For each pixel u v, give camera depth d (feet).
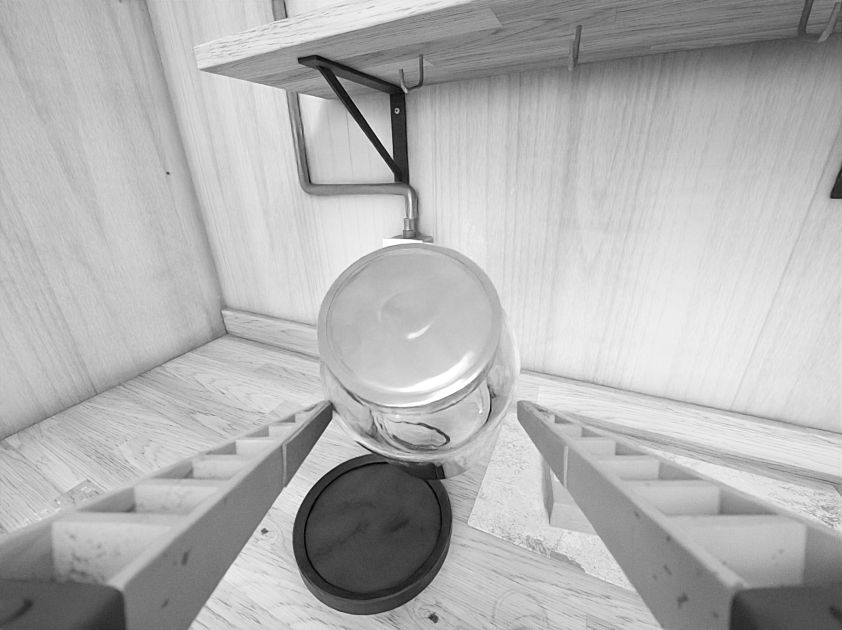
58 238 1.891
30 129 1.729
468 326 0.455
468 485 1.453
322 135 1.889
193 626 1.011
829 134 1.071
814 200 1.142
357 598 1.014
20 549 0.200
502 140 1.504
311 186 1.978
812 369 1.312
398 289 0.497
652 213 1.362
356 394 0.422
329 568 1.112
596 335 1.636
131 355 2.307
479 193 1.633
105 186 2.050
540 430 0.427
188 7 1.965
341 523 1.256
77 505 0.233
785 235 1.208
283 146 2.031
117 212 2.124
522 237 1.620
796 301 1.261
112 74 1.997
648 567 0.222
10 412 1.808
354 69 1.266
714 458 1.531
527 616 1.014
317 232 2.159
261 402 2.028
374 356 0.447
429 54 1.129
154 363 2.447
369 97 1.694
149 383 2.249
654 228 1.377
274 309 2.627
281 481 0.353
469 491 1.425
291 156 2.032
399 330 0.463
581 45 1.079
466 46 1.064
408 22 0.875
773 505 0.230
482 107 1.491
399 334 0.459
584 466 0.315
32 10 1.666
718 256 1.317
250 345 2.714
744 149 1.174
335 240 2.119
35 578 0.206
